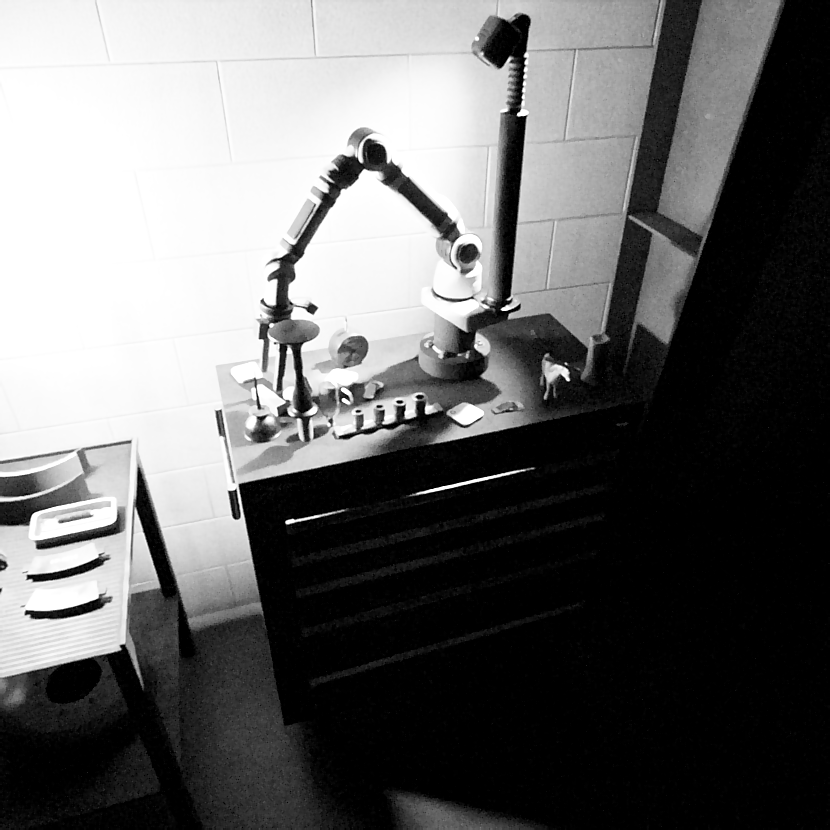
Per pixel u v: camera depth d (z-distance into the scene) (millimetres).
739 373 2346
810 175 1984
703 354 1792
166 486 1924
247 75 1415
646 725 1946
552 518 1647
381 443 1385
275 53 1408
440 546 1569
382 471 1383
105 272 1551
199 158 1476
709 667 2104
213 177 1506
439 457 1413
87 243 1505
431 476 1436
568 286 1950
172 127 1428
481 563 1653
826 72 1358
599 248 1909
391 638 1700
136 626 1868
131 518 1453
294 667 1637
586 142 1721
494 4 1479
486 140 1641
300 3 1372
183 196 1509
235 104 1438
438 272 1516
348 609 1584
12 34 1264
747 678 2073
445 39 1489
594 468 1596
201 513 2014
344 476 1357
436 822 1728
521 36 1188
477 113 1599
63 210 1454
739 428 2534
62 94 1339
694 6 1568
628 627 2223
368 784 1803
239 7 1345
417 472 1416
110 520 1431
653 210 1842
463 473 1462
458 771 1834
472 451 1435
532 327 1804
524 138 1283
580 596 1826
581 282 1955
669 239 1679
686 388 1861
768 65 1311
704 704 2001
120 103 1376
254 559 1399
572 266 1916
